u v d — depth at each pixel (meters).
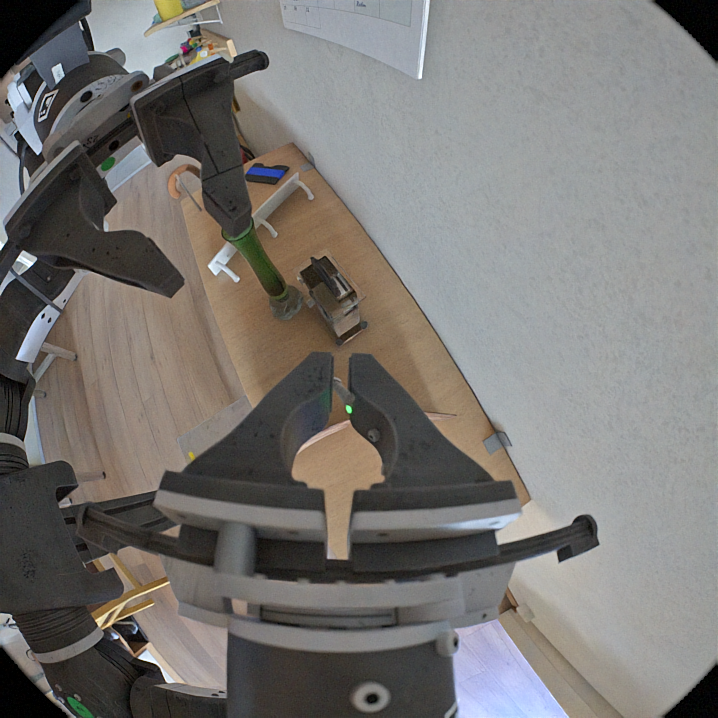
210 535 0.061
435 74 0.136
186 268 1.456
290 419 0.092
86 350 1.372
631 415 0.146
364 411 0.105
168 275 0.080
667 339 0.100
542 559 0.437
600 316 0.145
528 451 0.332
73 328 1.415
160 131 0.075
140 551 1.104
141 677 0.088
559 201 0.130
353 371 0.112
